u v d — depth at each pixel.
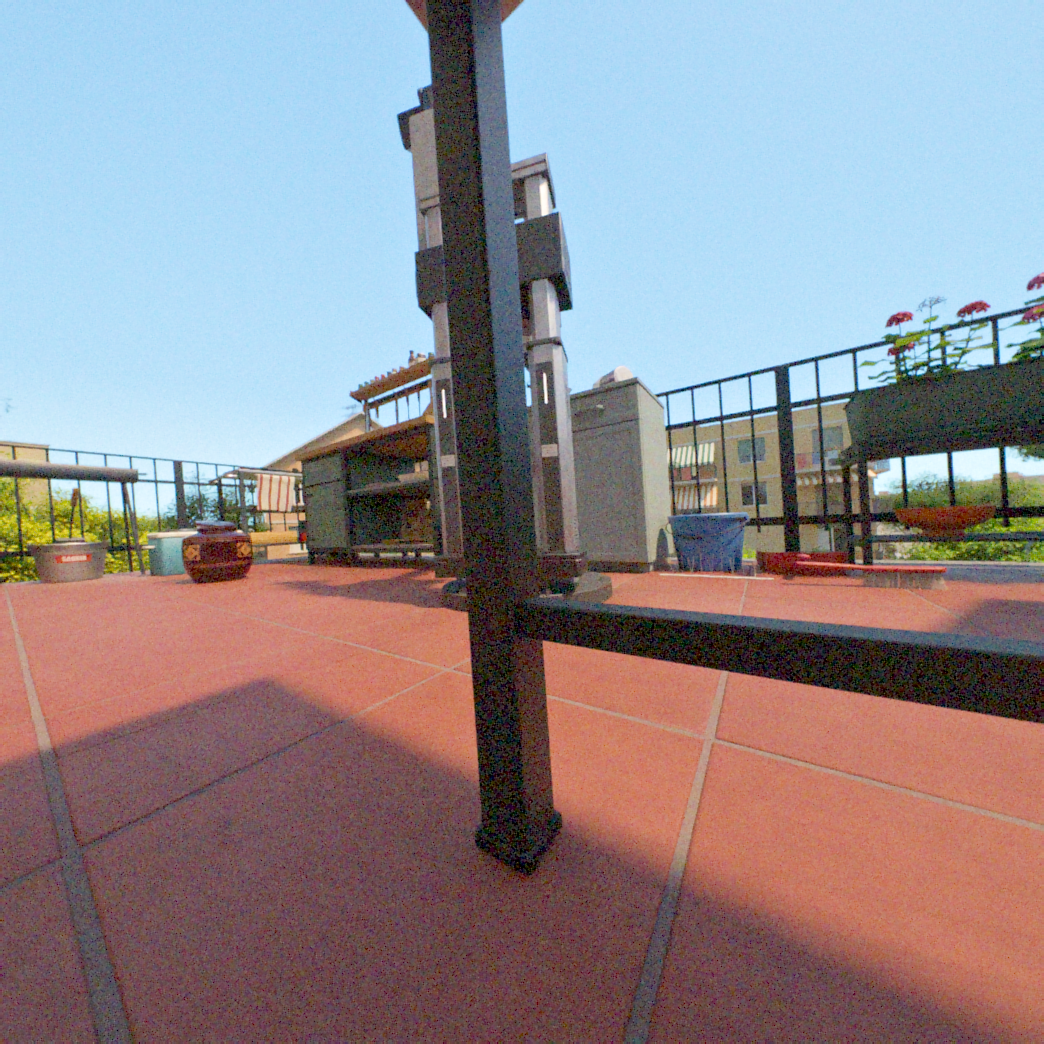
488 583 0.210
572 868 0.204
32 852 0.232
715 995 0.147
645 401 1.353
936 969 0.153
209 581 1.619
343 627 0.752
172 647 0.666
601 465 1.373
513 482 0.211
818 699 0.376
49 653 0.664
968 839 0.211
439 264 0.878
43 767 0.323
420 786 0.275
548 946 0.167
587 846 0.218
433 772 0.290
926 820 0.225
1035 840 0.209
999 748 0.288
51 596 1.425
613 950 0.164
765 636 0.141
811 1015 0.140
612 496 1.354
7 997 0.158
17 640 0.772
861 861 0.201
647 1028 0.140
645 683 0.431
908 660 0.119
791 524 1.415
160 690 0.476
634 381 1.275
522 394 0.224
